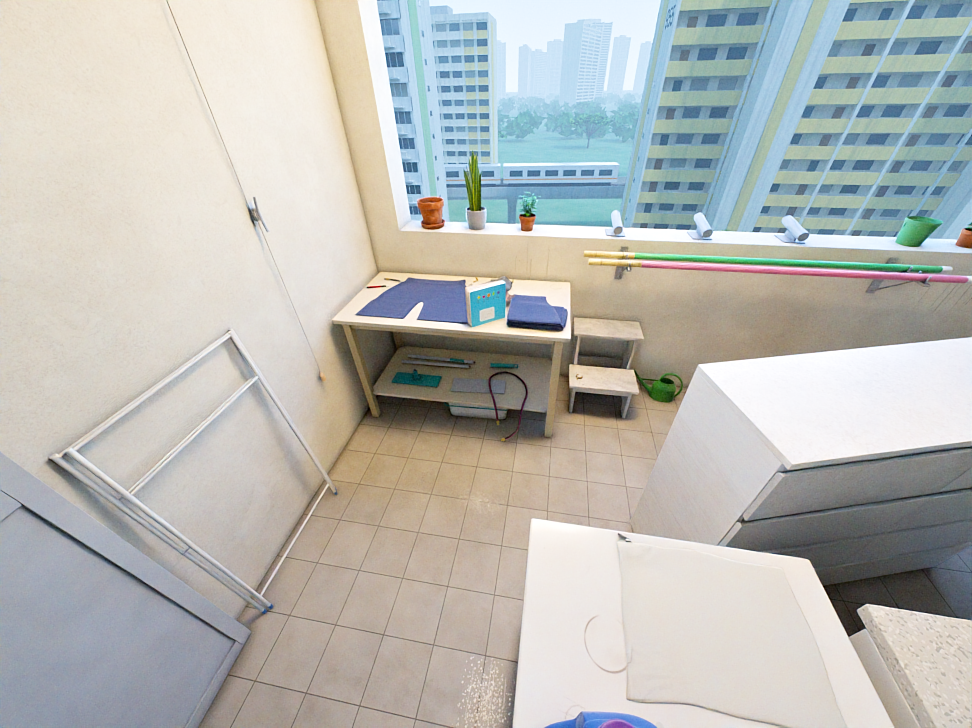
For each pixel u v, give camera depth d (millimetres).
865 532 1136
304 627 1376
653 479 1426
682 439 1207
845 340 2054
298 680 1252
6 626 711
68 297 826
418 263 2195
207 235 1142
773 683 597
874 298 1887
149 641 991
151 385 1018
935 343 1162
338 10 1524
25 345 764
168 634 1043
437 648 1318
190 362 1102
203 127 1099
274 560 1574
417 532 1664
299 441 1673
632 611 683
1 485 686
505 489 1836
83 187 835
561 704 582
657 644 641
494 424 2193
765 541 1068
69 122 801
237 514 1356
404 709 1190
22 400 767
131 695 954
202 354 1135
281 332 1498
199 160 1096
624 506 1753
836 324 2005
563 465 1948
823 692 588
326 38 1589
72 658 821
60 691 804
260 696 1220
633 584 719
